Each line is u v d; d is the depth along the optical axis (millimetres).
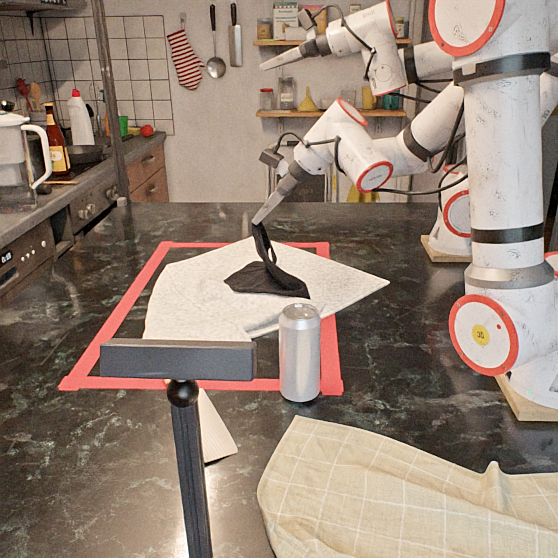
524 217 687
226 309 1173
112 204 2275
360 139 1011
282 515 671
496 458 758
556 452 767
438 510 660
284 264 1399
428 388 909
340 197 3037
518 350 693
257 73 2793
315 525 654
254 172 3011
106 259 1457
